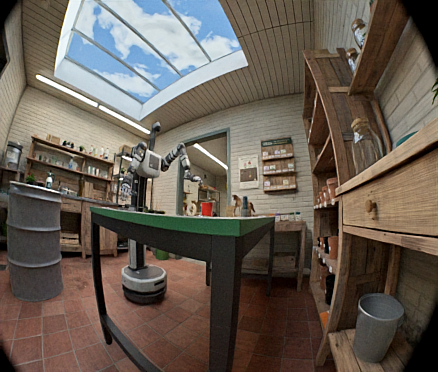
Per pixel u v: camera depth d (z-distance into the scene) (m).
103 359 0.379
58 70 1.143
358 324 0.237
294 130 1.953
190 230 0.274
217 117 2.741
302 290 1.271
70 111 1.851
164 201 3.170
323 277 0.958
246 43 1.339
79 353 0.323
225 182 7.294
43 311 0.390
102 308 0.551
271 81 1.875
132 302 1.075
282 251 1.837
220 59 1.955
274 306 1.112
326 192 0.951
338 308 0.394
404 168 0.104
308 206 1.733
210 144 4.217
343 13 0.343
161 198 3.236
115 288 1.222
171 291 1.472
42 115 1.288
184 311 1.111
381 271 0.328
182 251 0.289
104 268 1.618
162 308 1.104
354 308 0.380
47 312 0.411
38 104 1.165
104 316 0.529
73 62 1.363
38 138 1.181
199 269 2.324
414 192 0.079
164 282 1.297
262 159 2.106
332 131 0.601
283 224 1.516
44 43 0.578
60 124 1.683
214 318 0.232
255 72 1.770
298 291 1.270
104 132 2.681
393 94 0.237
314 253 1.213
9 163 0.692
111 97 2.273
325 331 0.409
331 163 1.005
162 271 1.426
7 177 0.741
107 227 0.488
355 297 0.396
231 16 1.025
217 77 1.945
